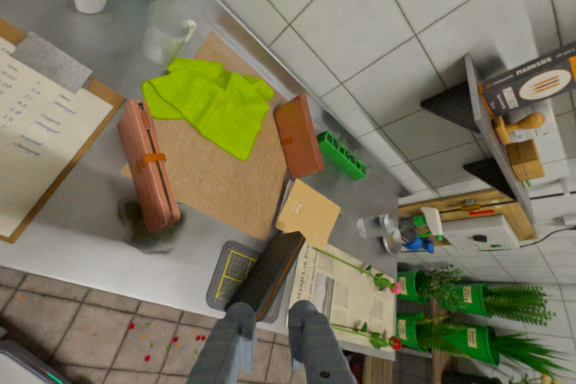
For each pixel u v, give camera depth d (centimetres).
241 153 58.7
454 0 48.3
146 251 41.9
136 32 48.7
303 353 21.6
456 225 112.3
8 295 86.8
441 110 62.2
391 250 94.3
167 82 49.0
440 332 152.2
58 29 40.4
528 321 158.3
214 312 47.1
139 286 40.2
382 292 85.1
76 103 39.5
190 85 51.8
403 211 117.9
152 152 36.0
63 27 40.9
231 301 48.5
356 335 71.7
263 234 58.1
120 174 41.8
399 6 51.1
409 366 193.0
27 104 35.7
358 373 183.0
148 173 35.9
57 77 38.3
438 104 63.7
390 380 169.5
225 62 61.6
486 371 161.6
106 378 98.7
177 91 50.9
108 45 44.9
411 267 191.8
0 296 85.6
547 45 51.2
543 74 45.1
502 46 53.1
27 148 34.7
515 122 54.6
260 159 62.4
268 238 59.0
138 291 40.0
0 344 74.0
